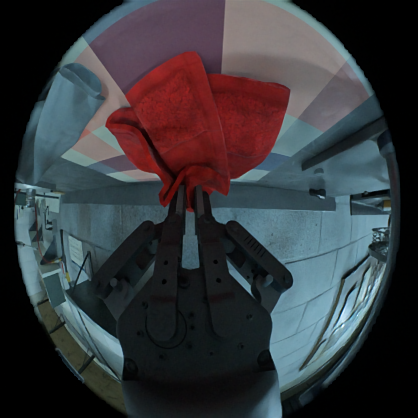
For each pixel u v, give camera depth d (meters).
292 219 0.360
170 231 0.075
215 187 0.123
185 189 0.109
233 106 0.059
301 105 0.055
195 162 0.097
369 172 0.055
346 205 0.349
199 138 0.078
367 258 0.288
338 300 0.304
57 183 0.191
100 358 0.349
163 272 0.052
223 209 0.367
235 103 0.057
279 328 0.344
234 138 0.076
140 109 0.054
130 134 0.079
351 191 0.202
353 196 0.319
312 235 0.355
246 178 0.273
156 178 0.291
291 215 0.360
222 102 0.060
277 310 0.349
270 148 0.079
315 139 0.087
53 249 0.358
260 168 0.203
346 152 0.062
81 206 0.385
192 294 0.052
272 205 0.345
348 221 0.345
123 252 0.059
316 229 0.355
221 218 0.367
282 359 0.329
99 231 0.377
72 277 0.378
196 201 0.099
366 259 0.290
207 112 0.063
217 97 0.058
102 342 0.358
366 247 0.322
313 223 0.356
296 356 0.323
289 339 0.337
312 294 0.344
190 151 0.088
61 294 0.298
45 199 0.392
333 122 0.050
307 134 0.083
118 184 0.339
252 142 0.074
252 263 0.070
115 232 0.374
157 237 0.076
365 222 0.335
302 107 0.056
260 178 0.268
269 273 0.060
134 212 0.374
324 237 0.351
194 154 0.090
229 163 0.095
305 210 0.341
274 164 0.176
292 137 0.098
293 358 0.323
